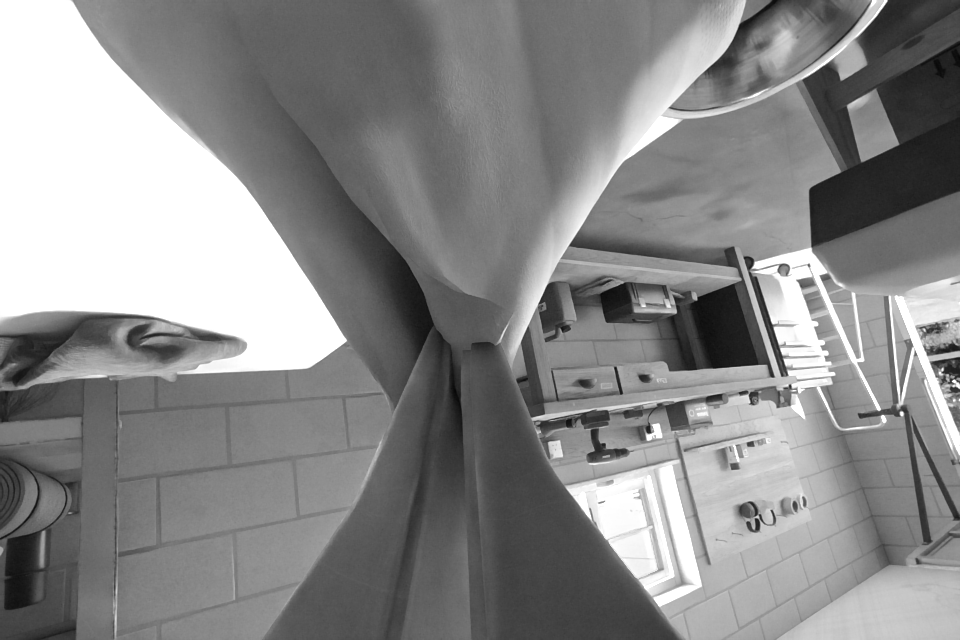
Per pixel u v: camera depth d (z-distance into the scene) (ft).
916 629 10.201
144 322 1.349
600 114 0.282
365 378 7.458
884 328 14.147
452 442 0.171
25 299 1.147
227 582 5.817
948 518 13.110
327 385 7.125
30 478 2.370
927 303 23.482
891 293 4.395
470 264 0.218
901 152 4.019
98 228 0.913
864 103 6.256
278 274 1.237
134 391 5.880
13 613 4.869
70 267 1.036
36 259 0.984
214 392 6.329
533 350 6.854
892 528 14.000
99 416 2.305
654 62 0.314
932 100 5.140
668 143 6.392
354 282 0.212
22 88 0.602
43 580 3.930
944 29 4.429
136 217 0.898
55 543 5.155
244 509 6.124
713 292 12.026
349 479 6.903
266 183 0.219
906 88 5.302
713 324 12.013
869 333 14.419
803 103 6.009
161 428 5.917
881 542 14.200
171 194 0.848
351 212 0.207
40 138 0.682
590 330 10.375
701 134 6.314
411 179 0.185
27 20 0.525
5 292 1.099
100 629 2.104
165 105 0.378
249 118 0.210
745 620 10.304
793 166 7.589
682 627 9.340
